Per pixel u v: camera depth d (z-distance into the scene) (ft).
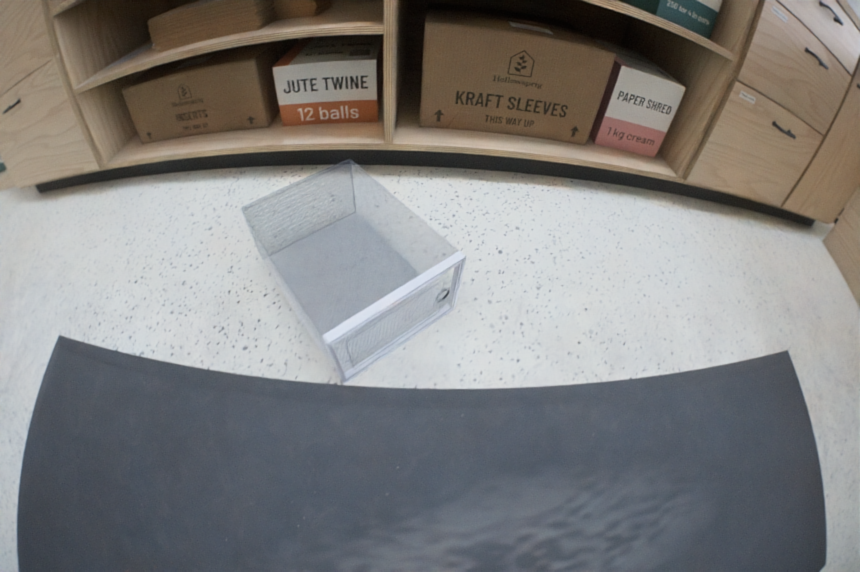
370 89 2.460
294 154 2.737
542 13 3.037
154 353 1.625
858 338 1.862
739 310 2.089
